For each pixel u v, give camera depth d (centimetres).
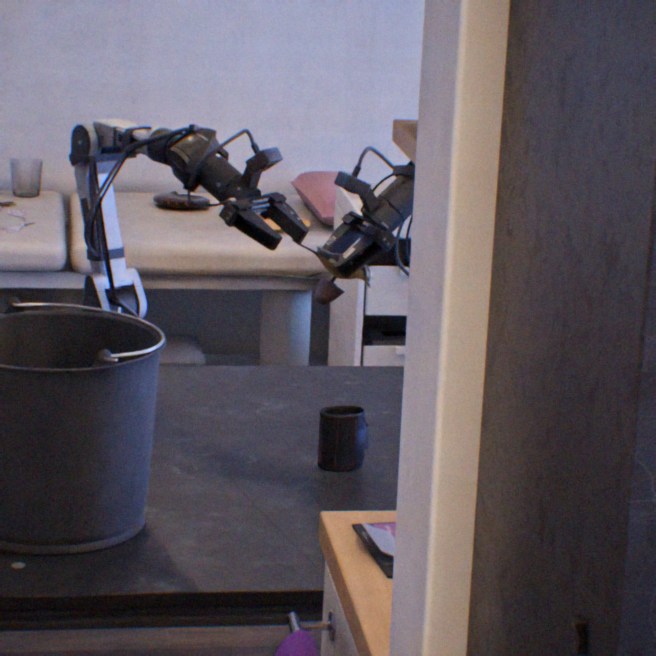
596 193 121.7
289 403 330.9
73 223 491.1
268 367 350.7
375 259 465.9
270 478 294.9
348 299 440.5
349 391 338.8
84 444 258.6
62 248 466.9
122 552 264.7
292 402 331.5
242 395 334.1
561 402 129.7
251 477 295.0
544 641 134.1
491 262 150.7
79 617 253.6
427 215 157.4
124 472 264.0
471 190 148.9
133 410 262.2
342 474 297.9
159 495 286.1
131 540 269.0
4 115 521.5
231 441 310.7
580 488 125.1
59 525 261.5
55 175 527.5
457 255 150.2
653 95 110.6
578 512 125.6
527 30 139.5
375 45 529.4
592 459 122.4
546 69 134.1
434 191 154.6
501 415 146.7
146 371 262.9
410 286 164.6
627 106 115.4
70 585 253.4
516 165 142.4
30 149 524.8
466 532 156.5
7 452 258.7
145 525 274.5
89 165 326.7
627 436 115.1
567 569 128.2
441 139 152.0
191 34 522.1
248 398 332.6
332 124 533.7
